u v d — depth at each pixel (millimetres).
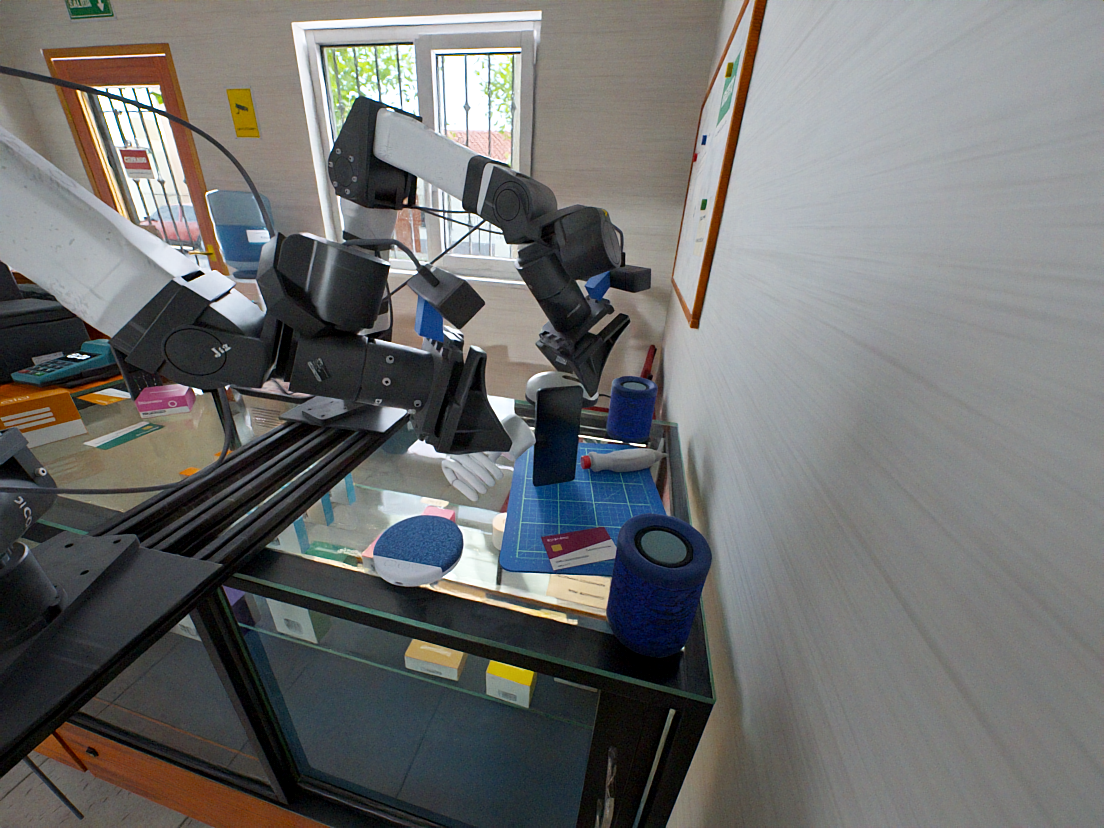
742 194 652
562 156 1810
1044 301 138
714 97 1158
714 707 419
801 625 269
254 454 588
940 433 176
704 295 885
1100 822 103
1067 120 139
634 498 580
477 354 340
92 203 238
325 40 1904
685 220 1536
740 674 363
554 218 443
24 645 300
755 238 532
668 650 360
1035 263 144
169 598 354
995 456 148
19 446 292
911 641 175
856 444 238
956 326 176
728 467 502
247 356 272
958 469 164
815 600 257
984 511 150
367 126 485
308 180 2121
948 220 189
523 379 2303
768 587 331
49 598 321
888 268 231
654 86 1634
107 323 242
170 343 253
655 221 1829
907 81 238
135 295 242
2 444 280
